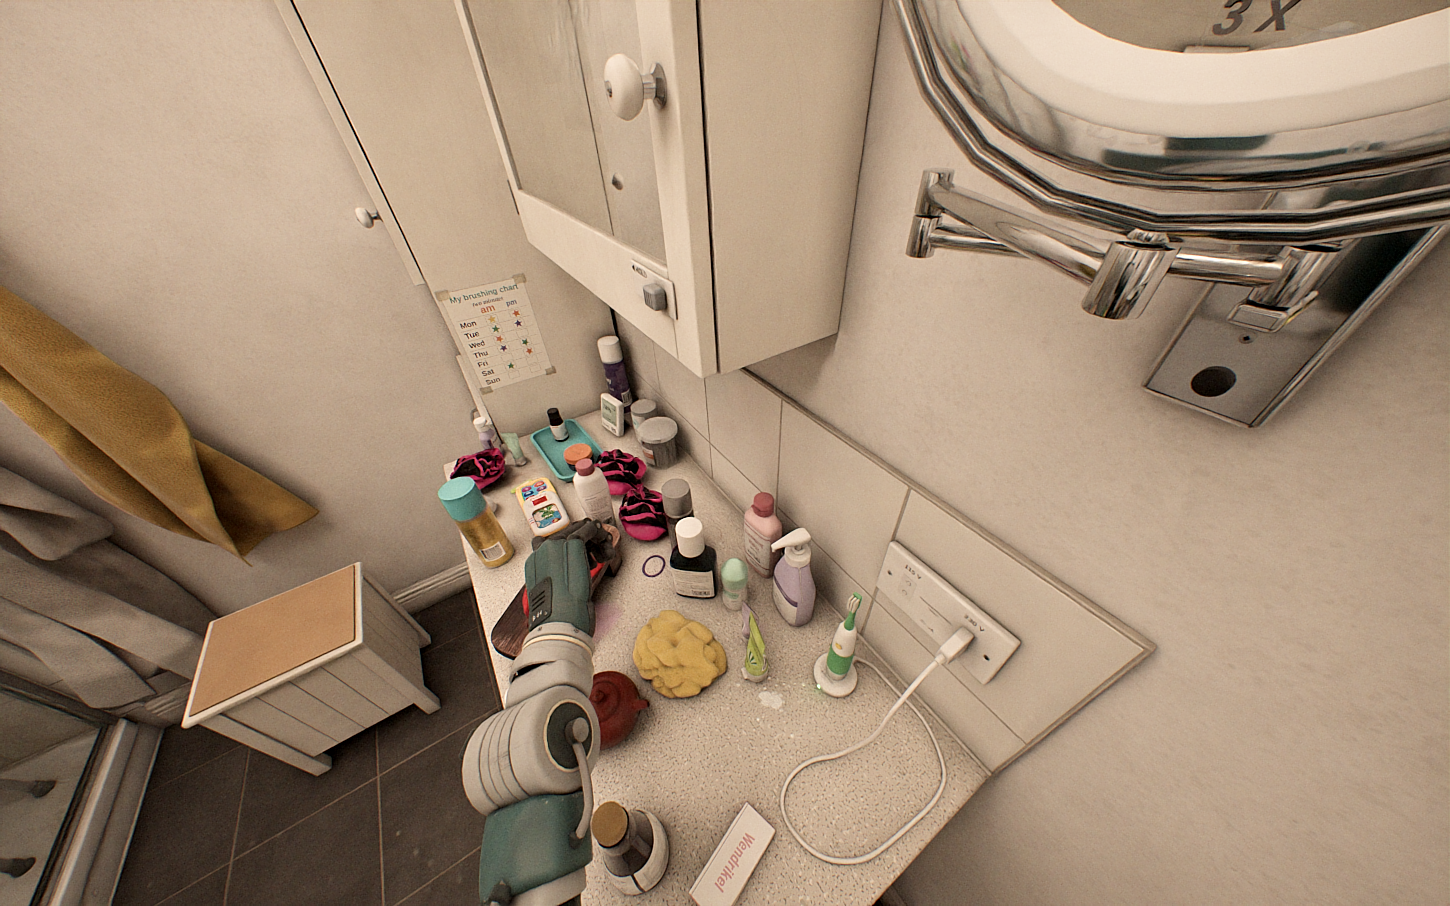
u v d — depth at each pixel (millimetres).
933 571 457
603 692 544
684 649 603
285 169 922
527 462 977
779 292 383
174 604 1198
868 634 623
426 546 1560
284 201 945
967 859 651
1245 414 221
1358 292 180
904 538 480
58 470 975
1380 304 185
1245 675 275
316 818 1200
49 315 858
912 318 375
